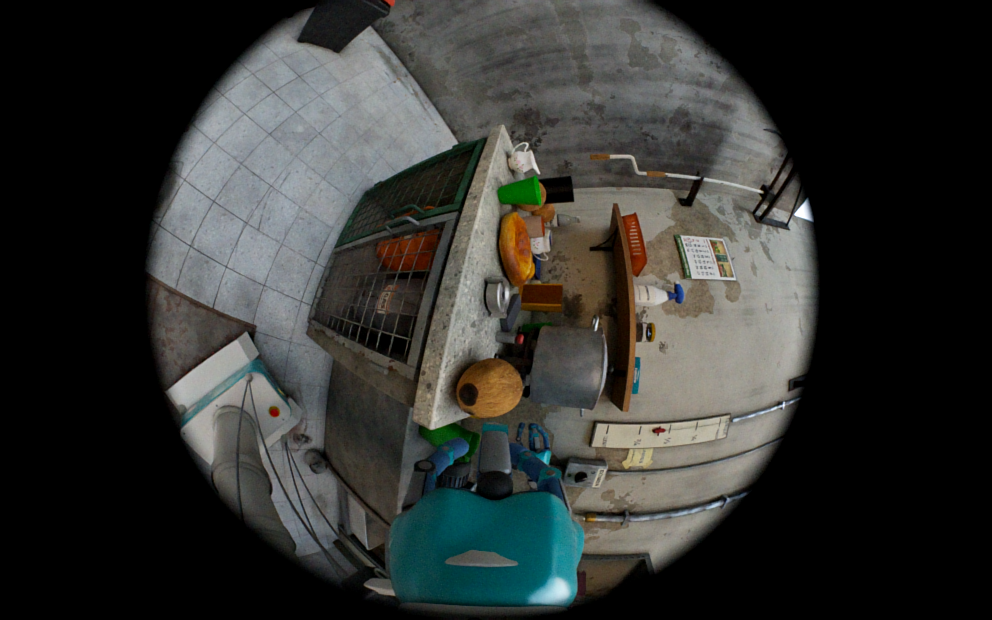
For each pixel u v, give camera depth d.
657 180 1.449
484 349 0.424
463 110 1.364
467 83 1.086
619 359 0.571
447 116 1.439
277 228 0.528
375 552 0.328
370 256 0.981
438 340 0.314
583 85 0.888
